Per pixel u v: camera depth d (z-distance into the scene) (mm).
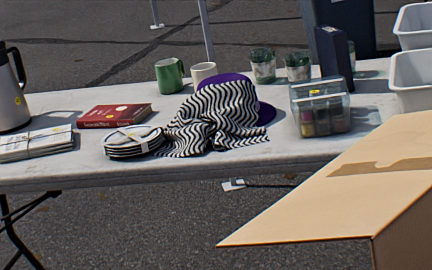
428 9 3448
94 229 4552
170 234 4372
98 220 4634
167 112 3399
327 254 3970
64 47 7576
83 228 4582
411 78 3165
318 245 4051
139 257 4224
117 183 3026
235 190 4676
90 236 4493
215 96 3153
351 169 1692
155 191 4824
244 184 4707
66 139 3232
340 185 1635
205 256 4131
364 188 1580
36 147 3219
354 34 5915
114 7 8495
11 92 3488
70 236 4528
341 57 3246
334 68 3273
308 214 1557
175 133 3073
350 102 3187
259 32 7034
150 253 4241
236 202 4554
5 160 3217
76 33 7904
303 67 3358
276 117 3178
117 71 6762
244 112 3118
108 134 3163
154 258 4193
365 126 2982
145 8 8270
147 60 6878
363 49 5946
